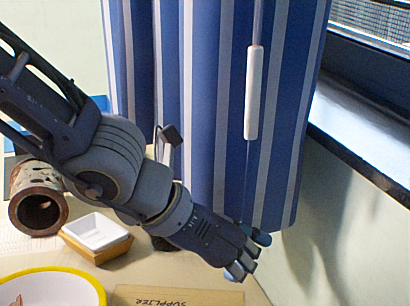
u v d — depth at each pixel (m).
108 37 0.915
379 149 0.520
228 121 0.572
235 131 0.583
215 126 0.573
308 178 0.656
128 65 0.799
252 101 0.487
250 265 0.583
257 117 0.499
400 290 0.511
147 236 1.027
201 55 0.535
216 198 0.628
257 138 0.542
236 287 0.886
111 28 0.901
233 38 0.520
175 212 0.513
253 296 0.866
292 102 0.532
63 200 0.996
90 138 0.459
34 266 0.941
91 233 0.990
